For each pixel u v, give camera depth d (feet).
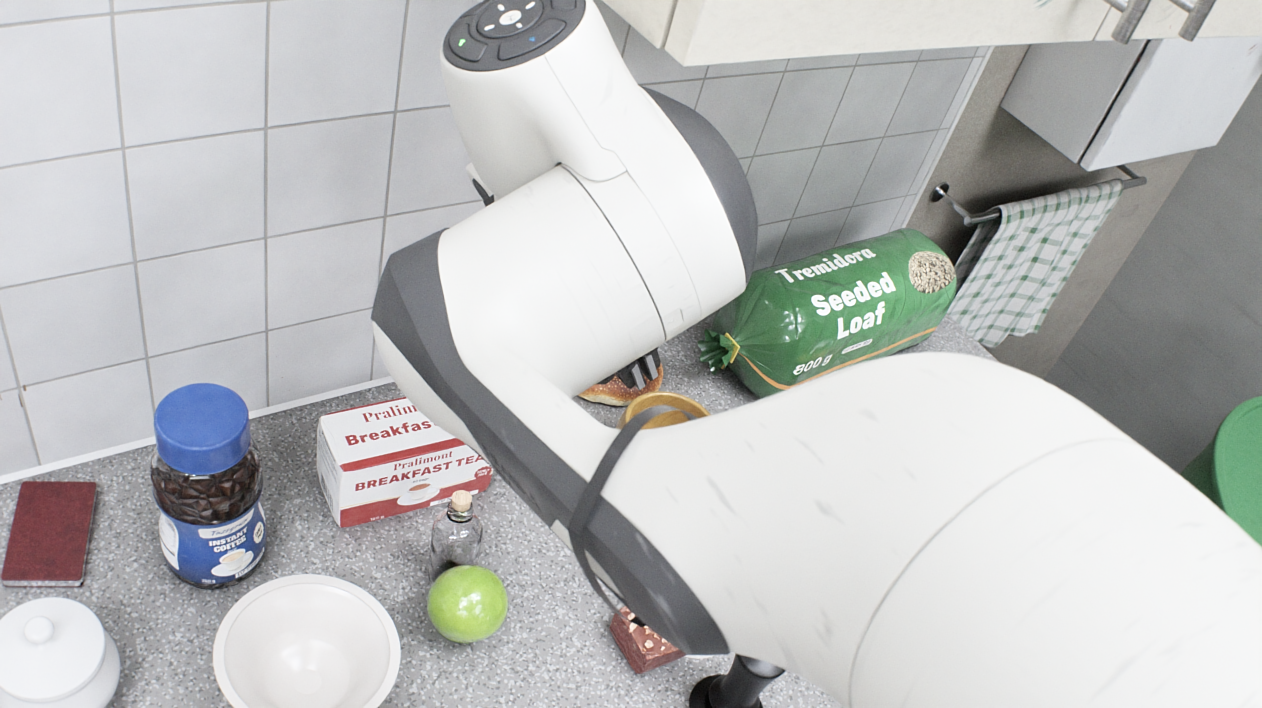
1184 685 0.618
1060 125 3.864
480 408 1.219
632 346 1.463
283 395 2.955
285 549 2.643
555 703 2.508
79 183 2.125
